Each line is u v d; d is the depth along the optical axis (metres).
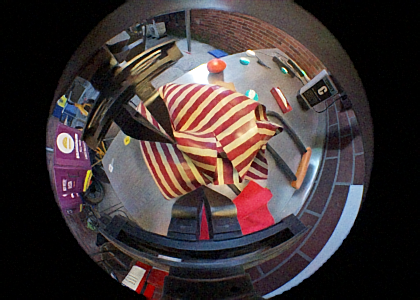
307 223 0.098
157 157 0.185
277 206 0.217
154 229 0.180
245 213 0.193
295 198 0.200
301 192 0.194
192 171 0.186
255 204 0.187
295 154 0.249
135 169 0.207
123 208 0.878
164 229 0.184
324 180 0.137
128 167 0.205
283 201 0.220
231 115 0.150
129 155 0.211
